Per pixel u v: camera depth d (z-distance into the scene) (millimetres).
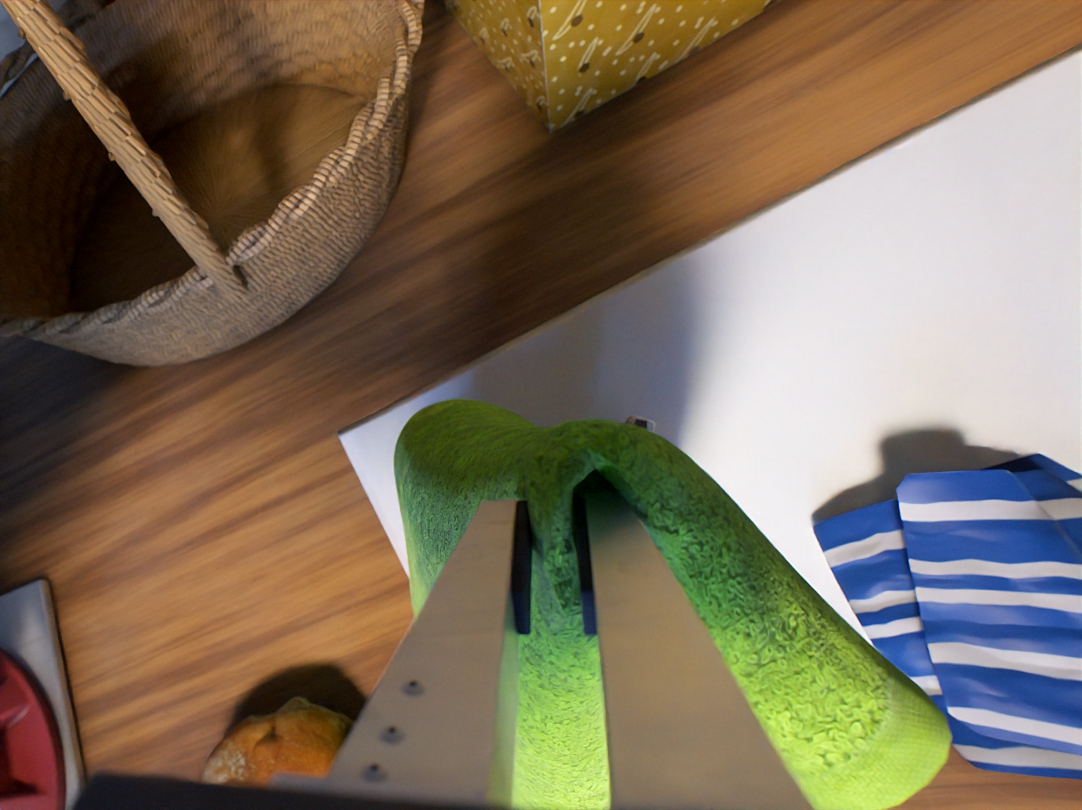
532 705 176
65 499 536
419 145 505
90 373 560
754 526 150
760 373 385
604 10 395
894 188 385
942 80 395
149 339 463
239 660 452
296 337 500
